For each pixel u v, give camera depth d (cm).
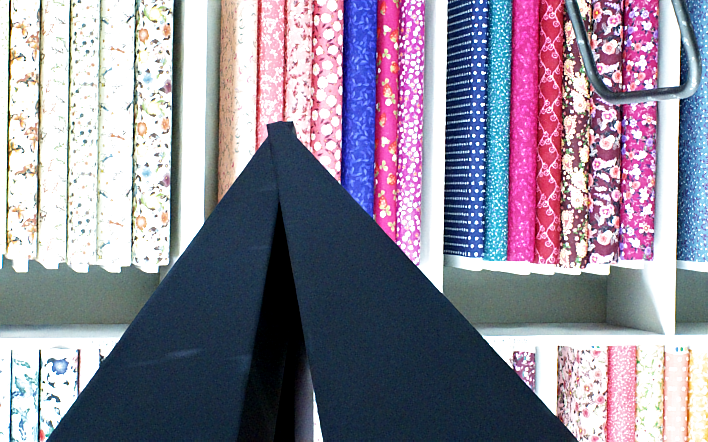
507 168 313.5
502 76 312.4
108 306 322.9
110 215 294.2
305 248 13.8
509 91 313.3
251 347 12.9
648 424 319.8
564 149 316.5
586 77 315.0
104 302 322.7
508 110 313.3
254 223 14.2
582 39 298.2
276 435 14.3
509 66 313.1
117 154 293.9
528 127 312.1
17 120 289.7
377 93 307.9
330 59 302.8
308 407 15.1
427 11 314.1
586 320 347.1
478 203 313.0
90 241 293.4
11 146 290.5
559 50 314.0
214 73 327.3
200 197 297.4
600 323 345.9
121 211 294.6
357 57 303.6
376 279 13.3
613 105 316.3
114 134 293.9
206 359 12.9
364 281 13.3
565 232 316.2
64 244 293.7
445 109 328.7
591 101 318.2
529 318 344.1
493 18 313.3
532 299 344.2
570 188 315.4
